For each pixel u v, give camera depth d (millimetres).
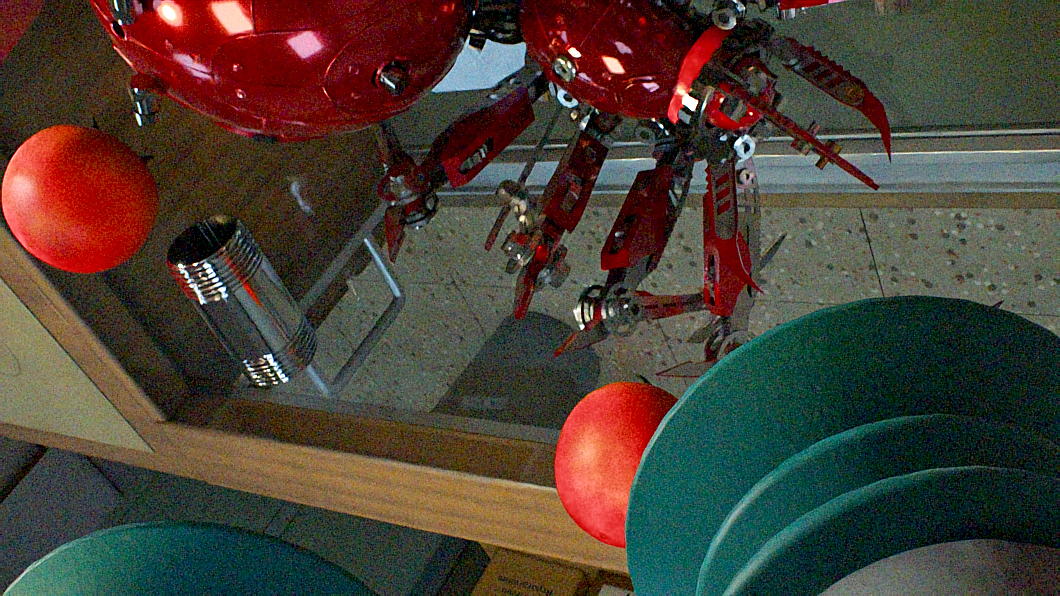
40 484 3686
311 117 237
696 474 69
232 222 439
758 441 67
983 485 55
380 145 269
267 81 227
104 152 415
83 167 410
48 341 625
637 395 375
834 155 222
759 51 242
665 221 262
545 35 241
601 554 507
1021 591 50
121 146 423
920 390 65
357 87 232
